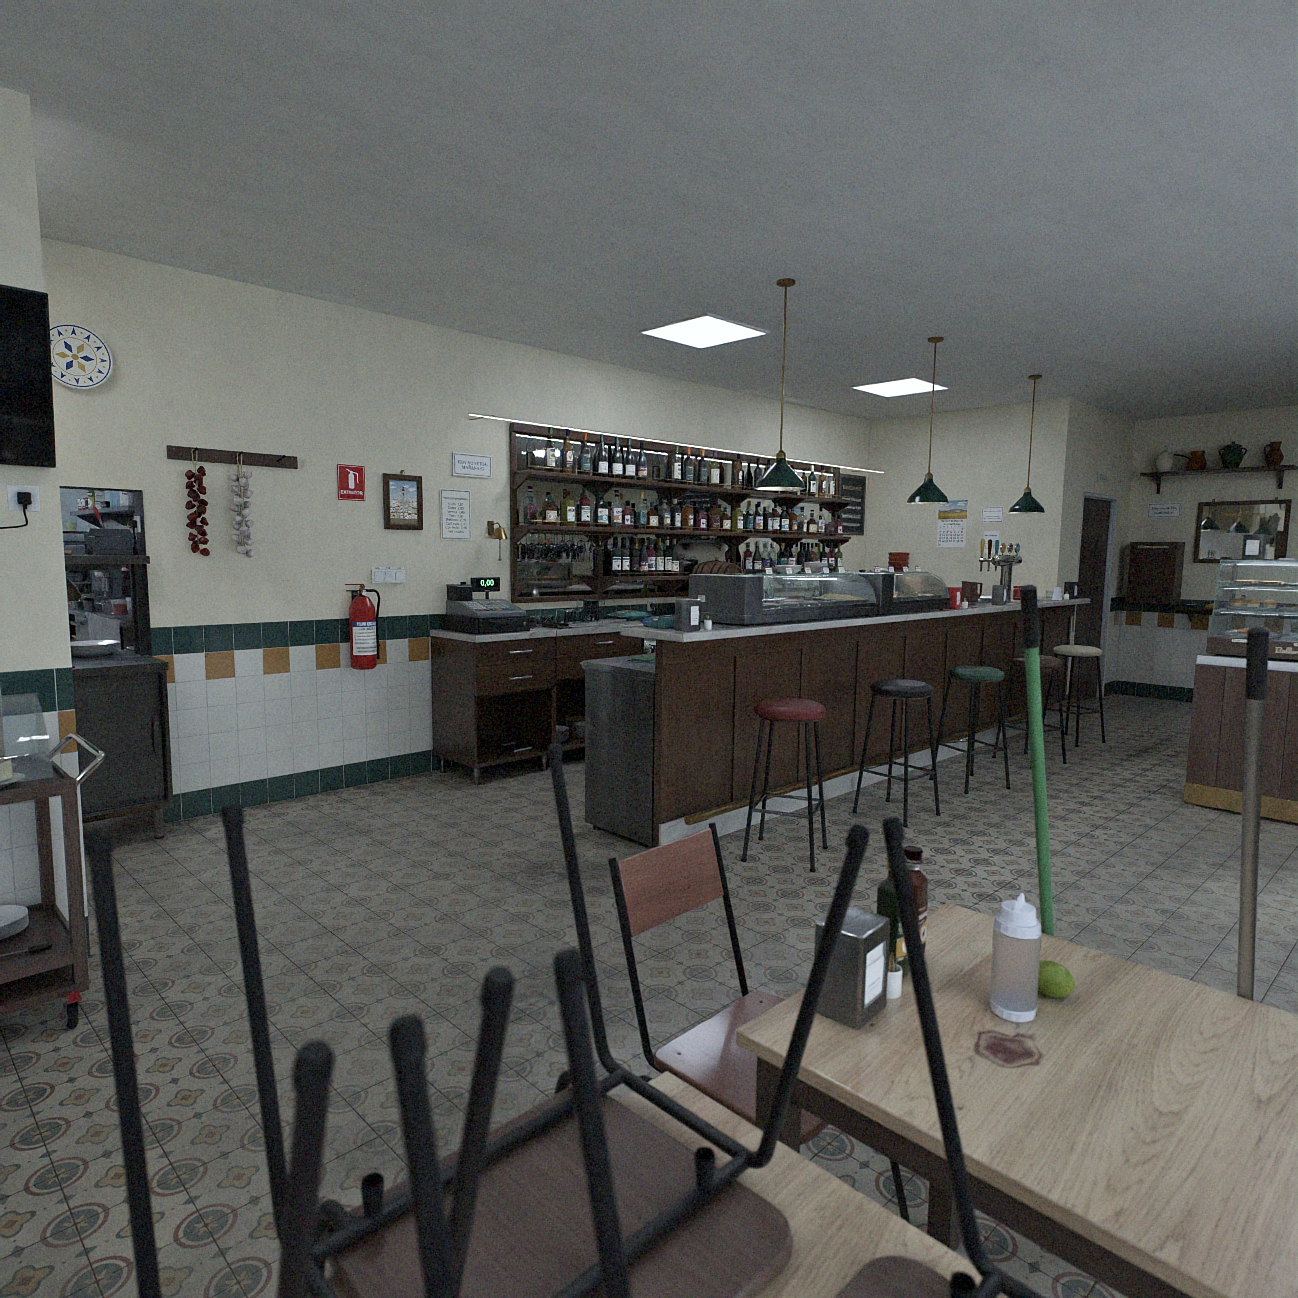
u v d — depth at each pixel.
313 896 3.591
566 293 4.726
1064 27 2.322
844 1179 2.007
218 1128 2.162
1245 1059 1.250
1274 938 3.314
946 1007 1.377
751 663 4.481
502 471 5.801
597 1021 1.163
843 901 0.859
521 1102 2.269
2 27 2.391
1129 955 3.151
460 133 2.935
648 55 2.463
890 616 5.132
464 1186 0.585
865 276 4.384
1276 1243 0.918
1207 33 2.348
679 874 1.898
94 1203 1.917
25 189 2.745
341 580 5.074
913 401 7.935
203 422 4.477
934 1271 0.849
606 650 5.889
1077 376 6.777
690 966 3.019
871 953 1.326
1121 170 3.170
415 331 5.266
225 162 3.187
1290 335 5.498
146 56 2.513
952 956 1.551
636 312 5.083
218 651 4.627
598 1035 1.161
